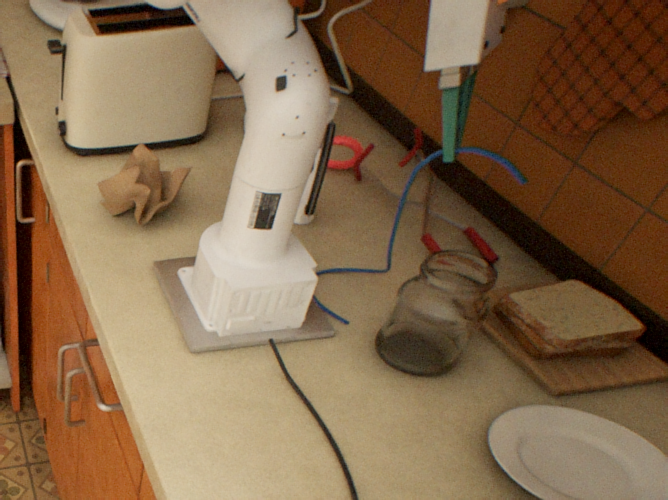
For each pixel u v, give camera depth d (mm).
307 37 832
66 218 1117
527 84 1039
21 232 1877
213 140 1279
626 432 804
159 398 854
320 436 816
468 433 822
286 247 906
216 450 800
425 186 1165
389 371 887
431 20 702
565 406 850
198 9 831
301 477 776
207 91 1212
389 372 886
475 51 695
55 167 1221
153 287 1000
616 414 843
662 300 906
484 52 701
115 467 1068
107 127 1209
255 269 886
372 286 998
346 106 1350
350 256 1045
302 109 760
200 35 1146
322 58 1444
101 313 961
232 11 824
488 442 813
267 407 845
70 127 1219
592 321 874
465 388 868
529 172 1045
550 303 896
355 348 914
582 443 806
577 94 921
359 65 1365
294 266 890
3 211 1626
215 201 1148
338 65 1398
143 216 1096
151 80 1170
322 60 1444
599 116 900
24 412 2023
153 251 1058
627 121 922
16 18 1647
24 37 1579
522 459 789
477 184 1109
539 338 875
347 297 983
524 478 763
